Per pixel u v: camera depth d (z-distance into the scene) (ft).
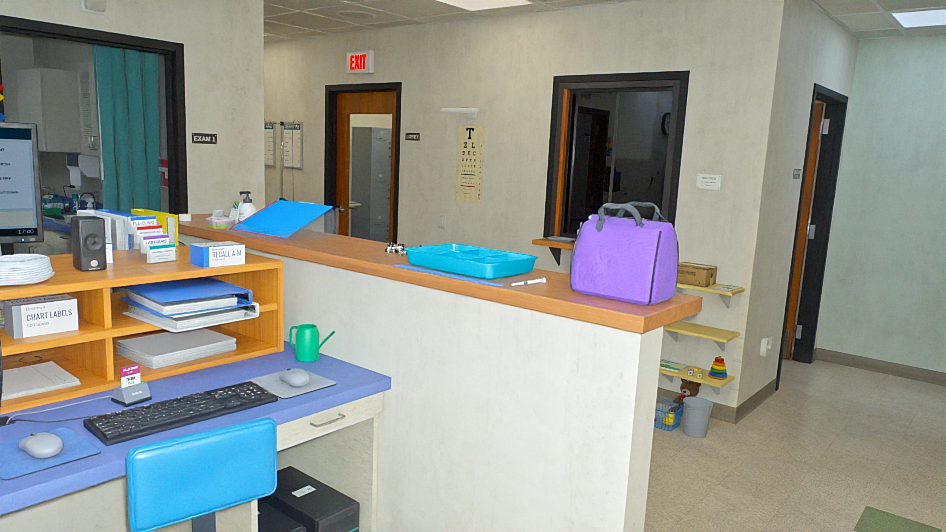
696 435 13.166
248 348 7.424
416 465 6.802
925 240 17.110
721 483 11.358
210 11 13.722
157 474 4.623
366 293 7.013
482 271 5.910
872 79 17.476
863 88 17.623
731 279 13.761
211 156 14.187
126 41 12.542
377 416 7.060
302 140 22.056
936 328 17.154
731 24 13.251
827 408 15.150
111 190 16.007
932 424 14.478
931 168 16.876
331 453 7.547
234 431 4.959
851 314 18.344
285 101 22.435
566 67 15.655
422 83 18.518
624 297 5.201
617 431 5.308
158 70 16.686
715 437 13.255
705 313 14.176
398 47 18.947
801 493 11.139
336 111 21.241
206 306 6.383
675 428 13.610
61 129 19.594
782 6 12.643
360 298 7.080
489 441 6.157
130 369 5.909
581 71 15.422
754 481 11.485
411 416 6.775
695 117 13.885
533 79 16.254
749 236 13.442
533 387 5.780
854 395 16.109
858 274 18.138
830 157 17.654
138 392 5.909
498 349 5.980
